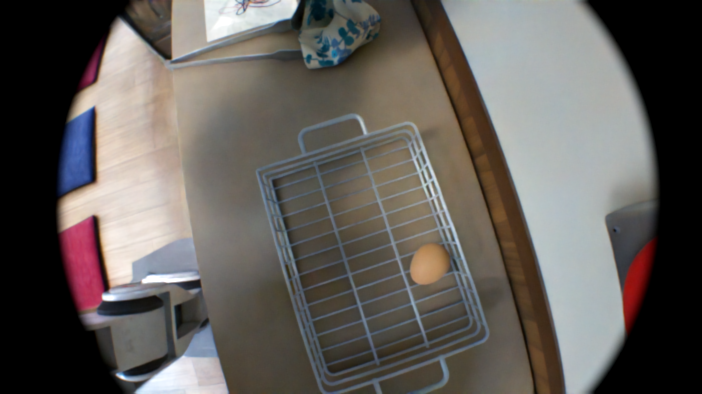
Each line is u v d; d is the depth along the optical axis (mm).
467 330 333
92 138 1192
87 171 1152
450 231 352
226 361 327
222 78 386
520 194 286
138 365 435
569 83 183
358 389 322
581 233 210
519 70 234
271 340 331
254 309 337
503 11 227
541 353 300
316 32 394
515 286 336
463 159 367
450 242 322
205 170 365
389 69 387
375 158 367
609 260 183
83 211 1159
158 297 542
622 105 143
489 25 254
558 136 211
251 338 332
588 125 177
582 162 192
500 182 312
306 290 341
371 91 382
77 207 1161
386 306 338
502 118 282
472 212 356
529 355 330
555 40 182
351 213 356
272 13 403
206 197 359
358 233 352
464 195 359
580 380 230
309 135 372
